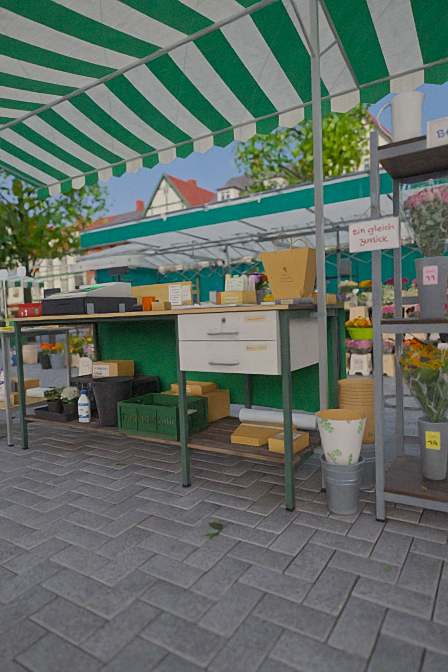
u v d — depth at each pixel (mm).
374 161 1627
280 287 2353
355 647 1077
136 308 2610
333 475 1766
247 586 1333
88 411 2640
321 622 1168
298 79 2528
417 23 2096
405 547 1517
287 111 2778
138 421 2300
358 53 2310
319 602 1249
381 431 1680
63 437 3127
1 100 2731
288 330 1790
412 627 1136
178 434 2177
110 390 2468
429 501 1604
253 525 1716
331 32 2195
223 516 1804
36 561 1521
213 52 2378
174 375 3045
